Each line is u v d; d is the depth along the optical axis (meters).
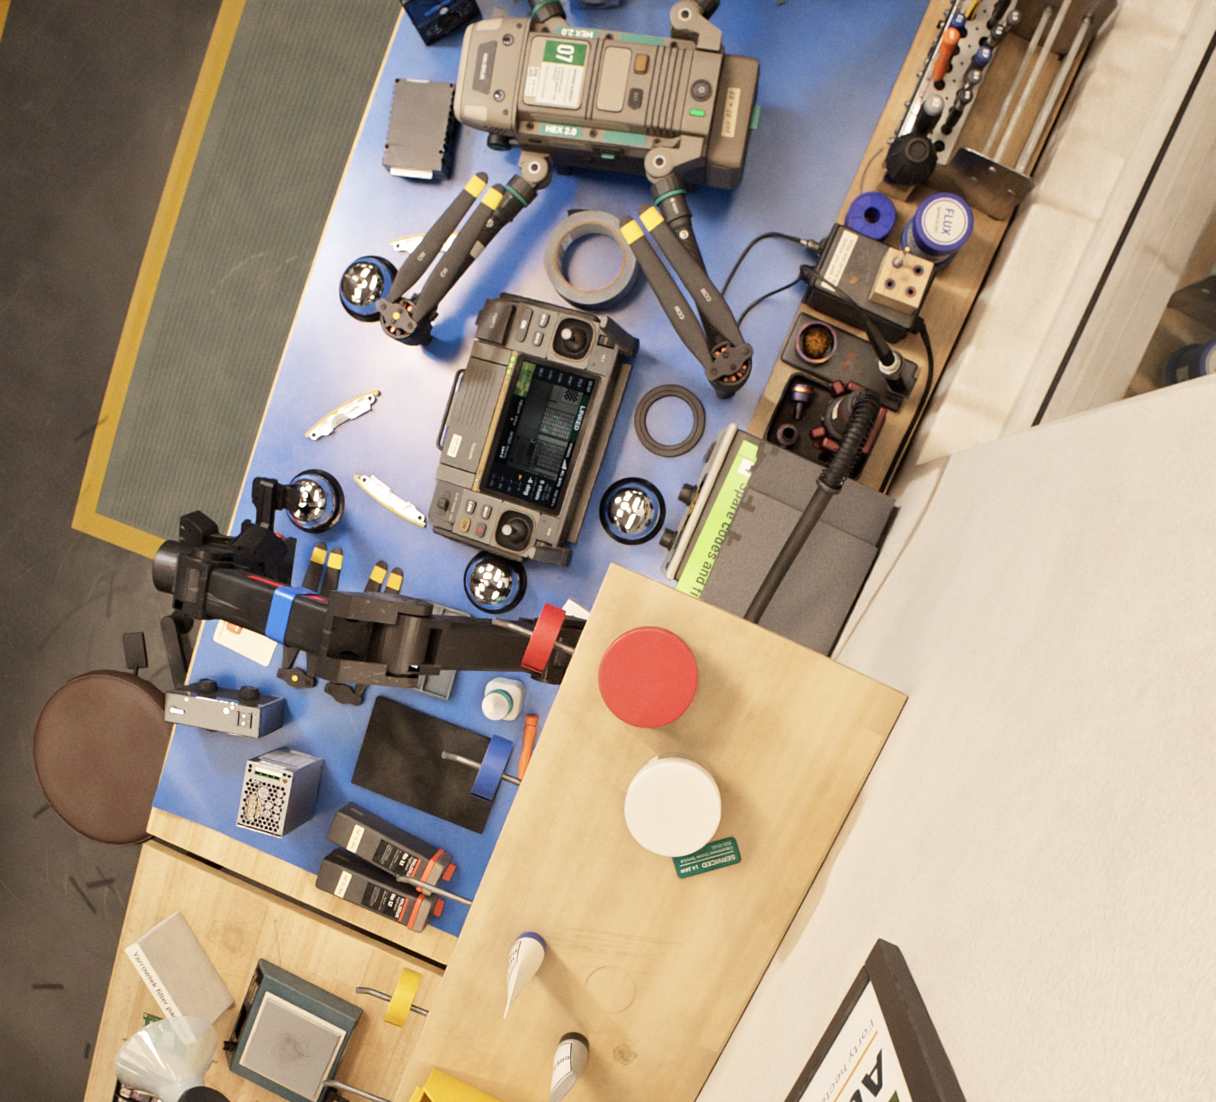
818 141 1.102
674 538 1.250
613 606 0.793
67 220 1.953
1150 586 0.433
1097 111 0.968
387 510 1.348
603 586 0.789
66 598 2.254
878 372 1.087
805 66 1.072
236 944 1.620
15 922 2.583
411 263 1.112
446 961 1.569
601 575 1.333
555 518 1.250
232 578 1.065
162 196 1.910
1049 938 0.410
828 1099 0.560
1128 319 1.017
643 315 1.210
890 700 0.782
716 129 1.003
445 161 1.156
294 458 1.341
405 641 1.034
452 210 1.085
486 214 1.082
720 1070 0.891
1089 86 0.961
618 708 0.748
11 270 2.006
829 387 1.097
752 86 0.982
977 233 1.110
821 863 0.837
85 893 2.516
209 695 1.409
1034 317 1.058
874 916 0.652
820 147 1.104
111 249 1.963
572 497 1.237
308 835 1.532
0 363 2.083
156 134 1.866
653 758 0.808
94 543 2.198
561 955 0.903
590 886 0.877
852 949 0.669
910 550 0.985
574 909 0.887
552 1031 0.931
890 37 1.044
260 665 1.452
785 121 1.099
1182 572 0.406
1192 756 0.350
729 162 1.015
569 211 1.145
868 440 1.089
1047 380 1.036
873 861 0.703
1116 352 1.058
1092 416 0.591
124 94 1.844
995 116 1.057
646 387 1.241
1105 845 0.392
